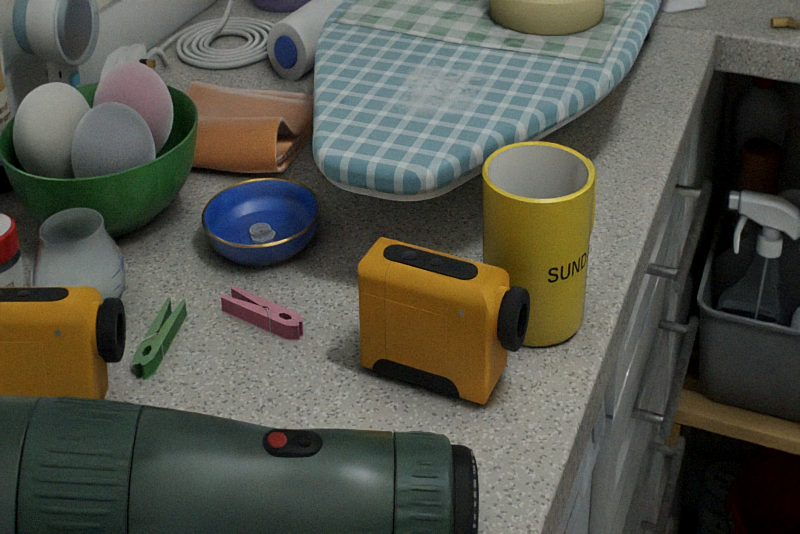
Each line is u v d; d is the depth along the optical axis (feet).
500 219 2.402
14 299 2.229
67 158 2.887
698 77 3.685
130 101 2.950
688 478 6.523
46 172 2.888
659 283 3.959
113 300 2.260
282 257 2.773
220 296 2.636
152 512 1.774
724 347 4.588
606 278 2.721
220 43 4.039
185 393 2.400
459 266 2.306
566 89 2.854
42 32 3.176
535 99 2.809
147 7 3.953
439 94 2.848
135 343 2.553
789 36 3.958
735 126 5.305
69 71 3.303
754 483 5.631
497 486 2.144
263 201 3.011
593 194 2.644
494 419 2.304
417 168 2.530
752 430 4.593
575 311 2.495
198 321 2.618
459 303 2.249
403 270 2.307
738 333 4.530
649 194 3.054
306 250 2.863
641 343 3.701
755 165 4.739
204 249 2.880
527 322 2.312
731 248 4.816
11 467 1.761
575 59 3.005
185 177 2.944
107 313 2.234
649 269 3.475
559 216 2.358
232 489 1.801
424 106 2.792
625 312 2.704
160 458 1.796
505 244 2.415
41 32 3.177
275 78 3.766
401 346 2.356
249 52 3.911
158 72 3.837
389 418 2.316
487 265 2.315
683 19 4.115
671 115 3.454
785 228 4.452
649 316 3.810
